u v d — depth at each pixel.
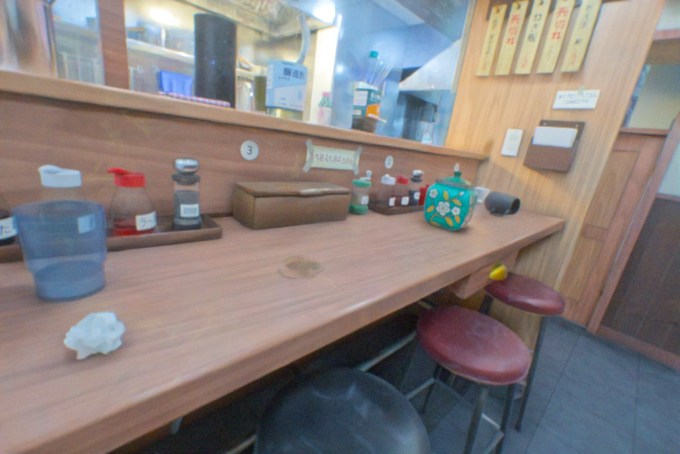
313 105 2.788
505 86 1.432
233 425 1.063
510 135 1.428
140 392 0.221
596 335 2.002
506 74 1.396
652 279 1.786
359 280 0.452
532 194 1.401
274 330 0.312
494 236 0.835
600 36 1.170
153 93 2.463
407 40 3.383
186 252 0.465
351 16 2.791
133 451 0.928
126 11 2.202
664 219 1.723
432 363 1.520
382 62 3.234
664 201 1.715
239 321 0.318
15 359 0.233
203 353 0.267
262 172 0.707
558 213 1.336
